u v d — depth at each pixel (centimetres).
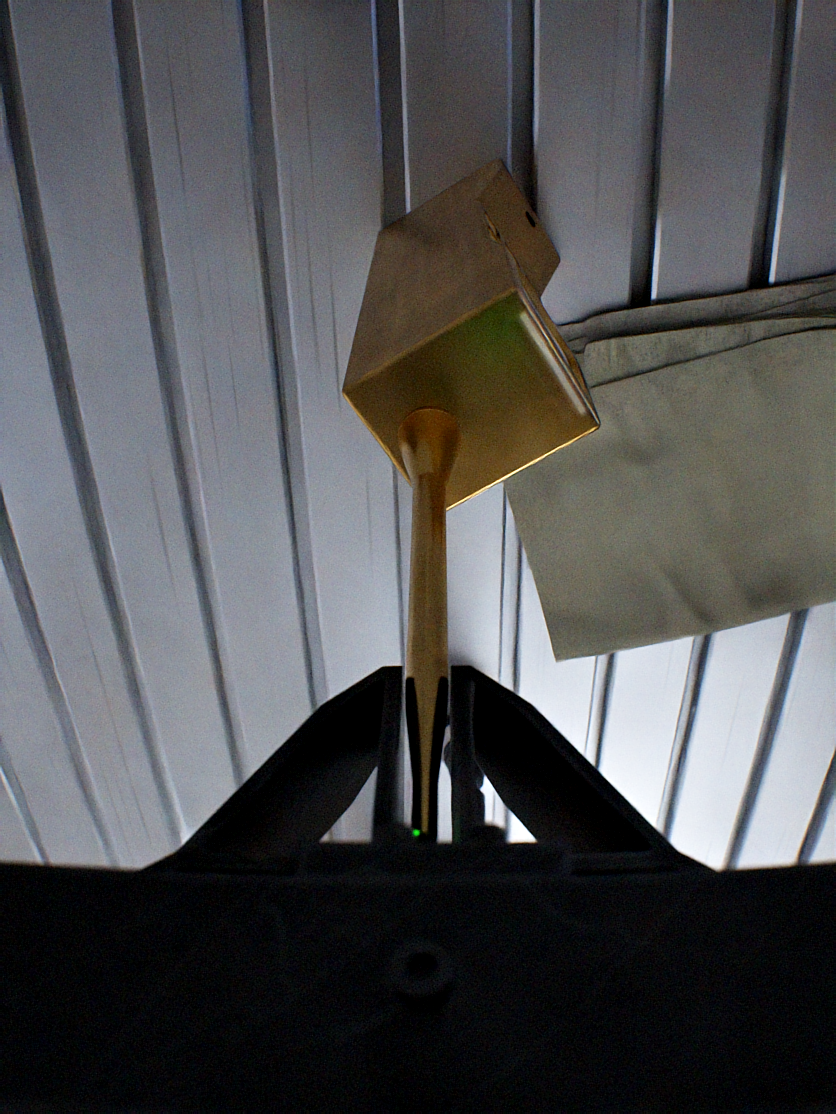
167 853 54.2
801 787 49.5
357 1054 6.0
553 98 30.9
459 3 29.2
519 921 6.8
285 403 39.2
